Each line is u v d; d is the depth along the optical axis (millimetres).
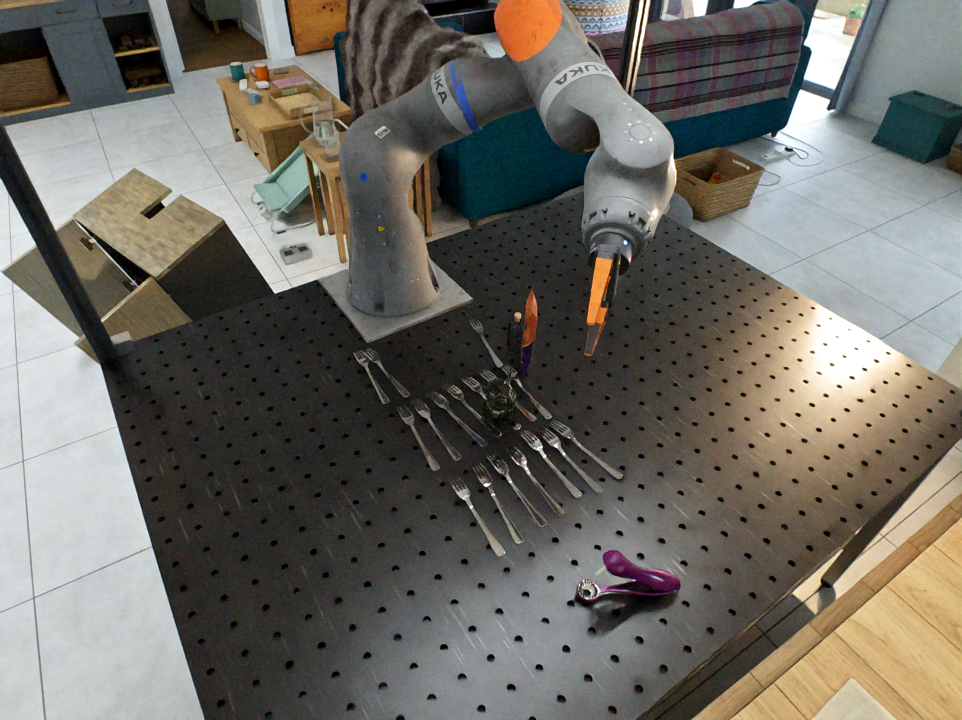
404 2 3354
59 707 1544
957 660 925
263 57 5638
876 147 4256
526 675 879
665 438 1214
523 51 995
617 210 806
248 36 6174
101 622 1715
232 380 1325
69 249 2340
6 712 1530
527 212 1882
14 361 2524
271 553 1020
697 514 1084
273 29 5400
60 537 1915
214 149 4101
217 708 840
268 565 1004
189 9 7062
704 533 1055
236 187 3690
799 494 1116
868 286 2982
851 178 3875
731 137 4008
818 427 1238
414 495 1110
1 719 1518
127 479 2086
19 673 1604
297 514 1077
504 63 1151
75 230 2323
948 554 1063
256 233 3293
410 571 999
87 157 4014
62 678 1598
